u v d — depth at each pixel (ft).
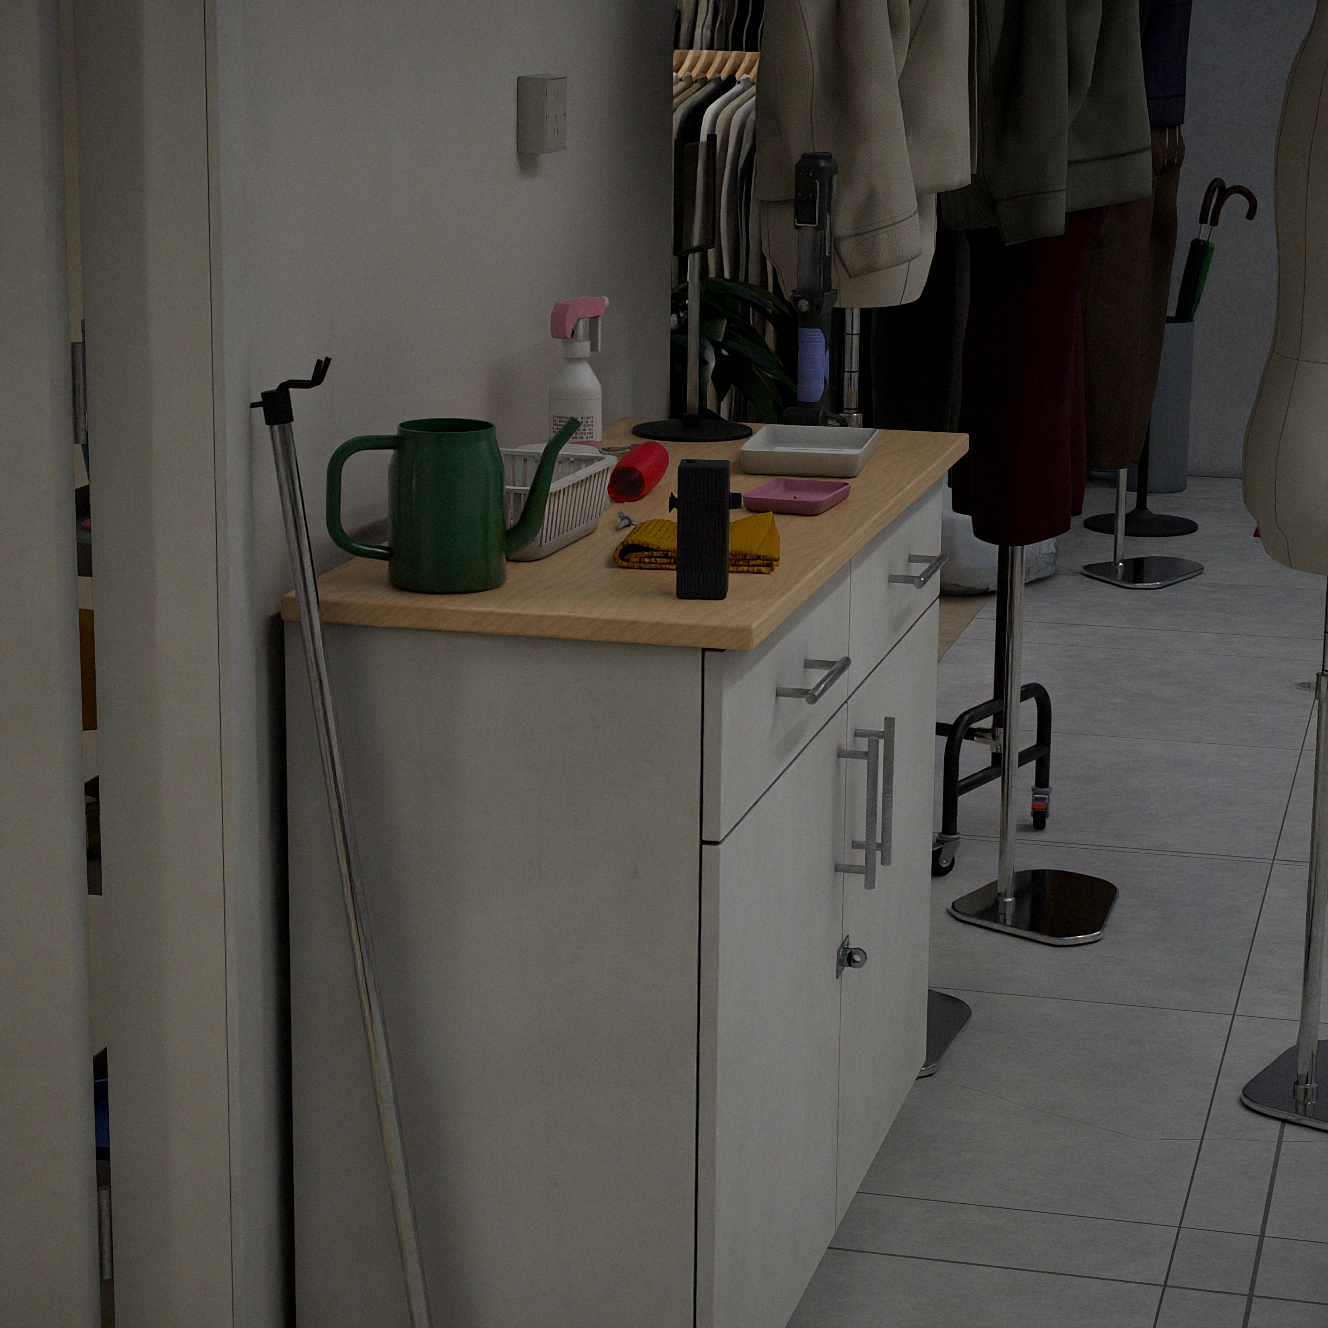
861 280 13.172
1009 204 14.768
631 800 9.449
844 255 12.857
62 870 9.393
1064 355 15.184
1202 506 28.501
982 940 15.936
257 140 9.330
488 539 9.612
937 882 16.919
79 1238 9.651
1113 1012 14.876
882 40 12.706
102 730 9.440
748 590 9.706
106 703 9.418
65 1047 9.519
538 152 11.799
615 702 9.396
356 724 9.622
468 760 9.554
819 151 12.873
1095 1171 12.935
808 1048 10.946
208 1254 9.729
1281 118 12.921
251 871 9.557
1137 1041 14.483
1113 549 26.406
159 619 9.316
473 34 11.229
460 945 9.691
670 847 9.449
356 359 10.274
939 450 12.463
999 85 14.813
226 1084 9.588
